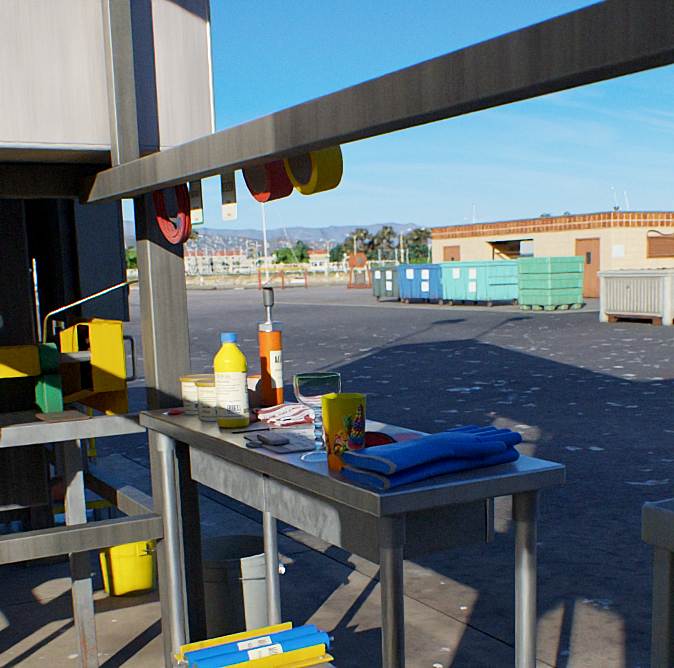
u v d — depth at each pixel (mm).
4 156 2278
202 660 2468
